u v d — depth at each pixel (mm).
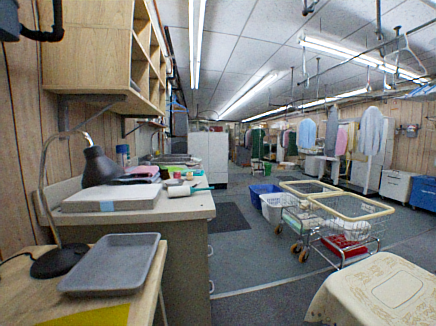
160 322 544
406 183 2678
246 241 1867
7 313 272
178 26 1740
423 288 735
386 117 3117
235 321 959
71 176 703
